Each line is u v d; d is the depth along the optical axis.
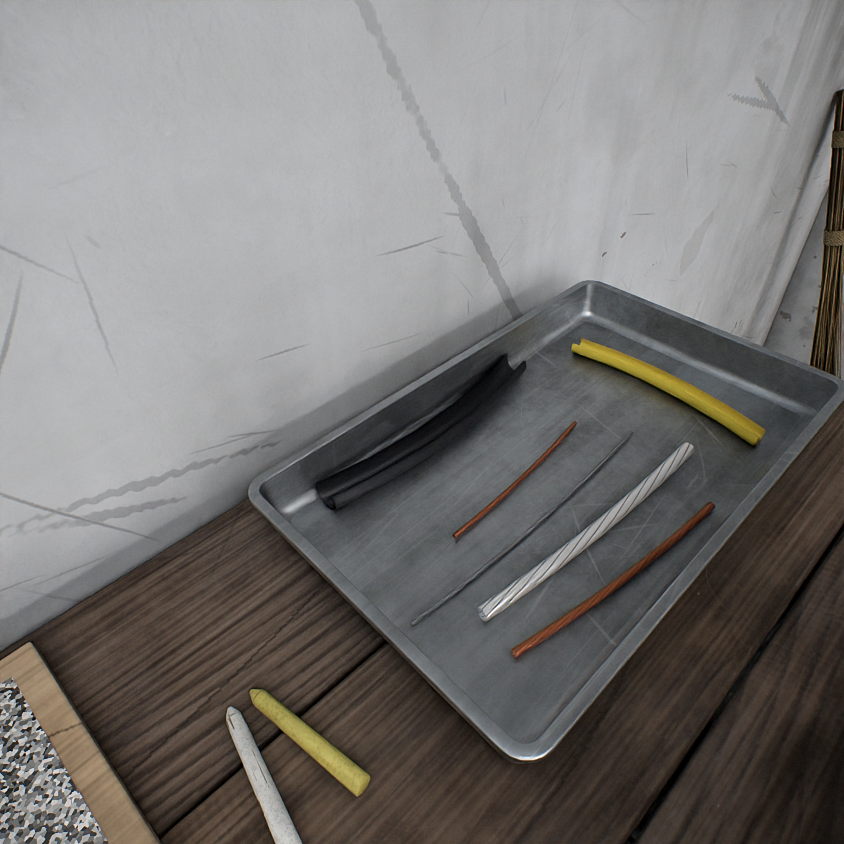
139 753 0.300
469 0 0.406
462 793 0.283
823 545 0.381
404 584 0.364
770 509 0.403
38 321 0.314
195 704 0.317
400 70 0.395
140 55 0.290
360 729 0.306
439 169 0.459
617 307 0.550
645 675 0.322
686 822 0.273
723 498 0.407
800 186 1.080
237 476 0.463
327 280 0.434
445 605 0.353
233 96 0.329
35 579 0.384
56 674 0.331
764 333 1.402
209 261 0.365
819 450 0.442
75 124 0.285
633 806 0.278
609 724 0.305
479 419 0.471
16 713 0.306
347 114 0.383
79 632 0.349
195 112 0.320
